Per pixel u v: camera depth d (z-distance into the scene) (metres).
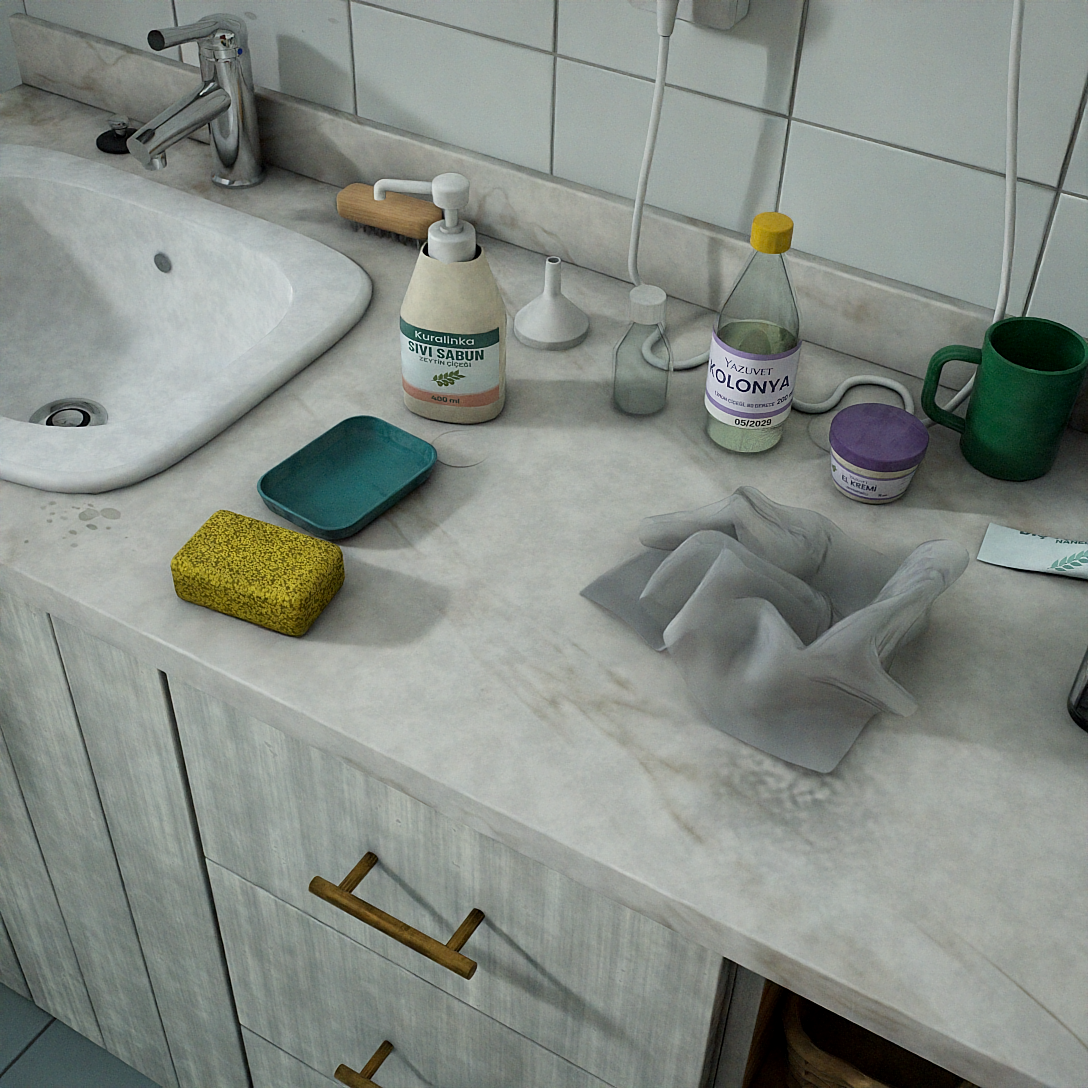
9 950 1.487
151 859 1.171
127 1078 1.586
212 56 1.267
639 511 1.015
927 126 1.040
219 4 1.321
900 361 1.143
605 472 1.047
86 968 1.397
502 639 0.918
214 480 1.029
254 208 1.319
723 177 1.151
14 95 1.480
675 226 1.181
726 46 1.086
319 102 1.325
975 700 0.890
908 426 1.021
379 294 1.217
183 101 1.262
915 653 0.918
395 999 1.083
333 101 1.316
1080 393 1.078
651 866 0.792
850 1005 0.750
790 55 1.064
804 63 1.062
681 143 1.153
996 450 1.037
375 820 0.948
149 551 0.972
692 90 1.124
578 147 1.206
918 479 1.050
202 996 1.282
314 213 1.315
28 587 0.961
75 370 1.338
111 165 1.373
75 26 1.434
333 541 0.984
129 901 1.245
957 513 1.022
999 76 0.994
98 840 1.205
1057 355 1.041
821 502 1.028
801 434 1.086
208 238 1.271
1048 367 1.051
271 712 0.888
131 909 1.254
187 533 0.986
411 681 0.890
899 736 0.866
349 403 1.101
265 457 1.050
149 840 1.152
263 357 1.119
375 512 0.989
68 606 0.947
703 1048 0.897
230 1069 1.349
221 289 1.293
